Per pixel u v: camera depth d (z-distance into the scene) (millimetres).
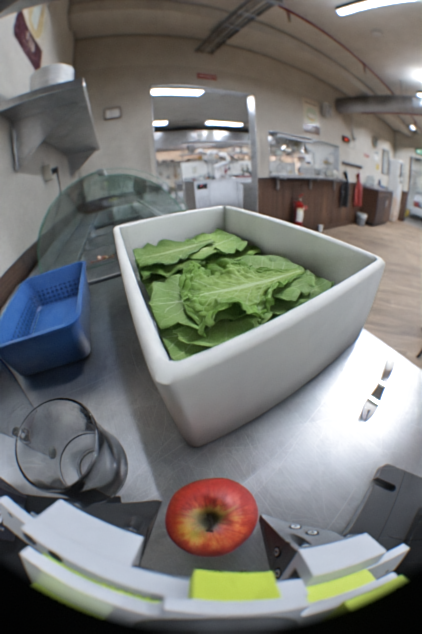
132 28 974
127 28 952
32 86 286
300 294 254
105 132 1542
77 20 533
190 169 4485
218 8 840
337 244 260
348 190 3327
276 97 2109
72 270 393
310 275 292
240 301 196
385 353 229
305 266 327
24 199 470
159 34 1180
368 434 142
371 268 187
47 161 705
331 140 2834
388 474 90
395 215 4397
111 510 54
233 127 6105
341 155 3085
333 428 160
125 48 1150
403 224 4356
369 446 130
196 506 81
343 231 3536
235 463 145
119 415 189
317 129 2613
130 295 170
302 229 313
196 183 4045
